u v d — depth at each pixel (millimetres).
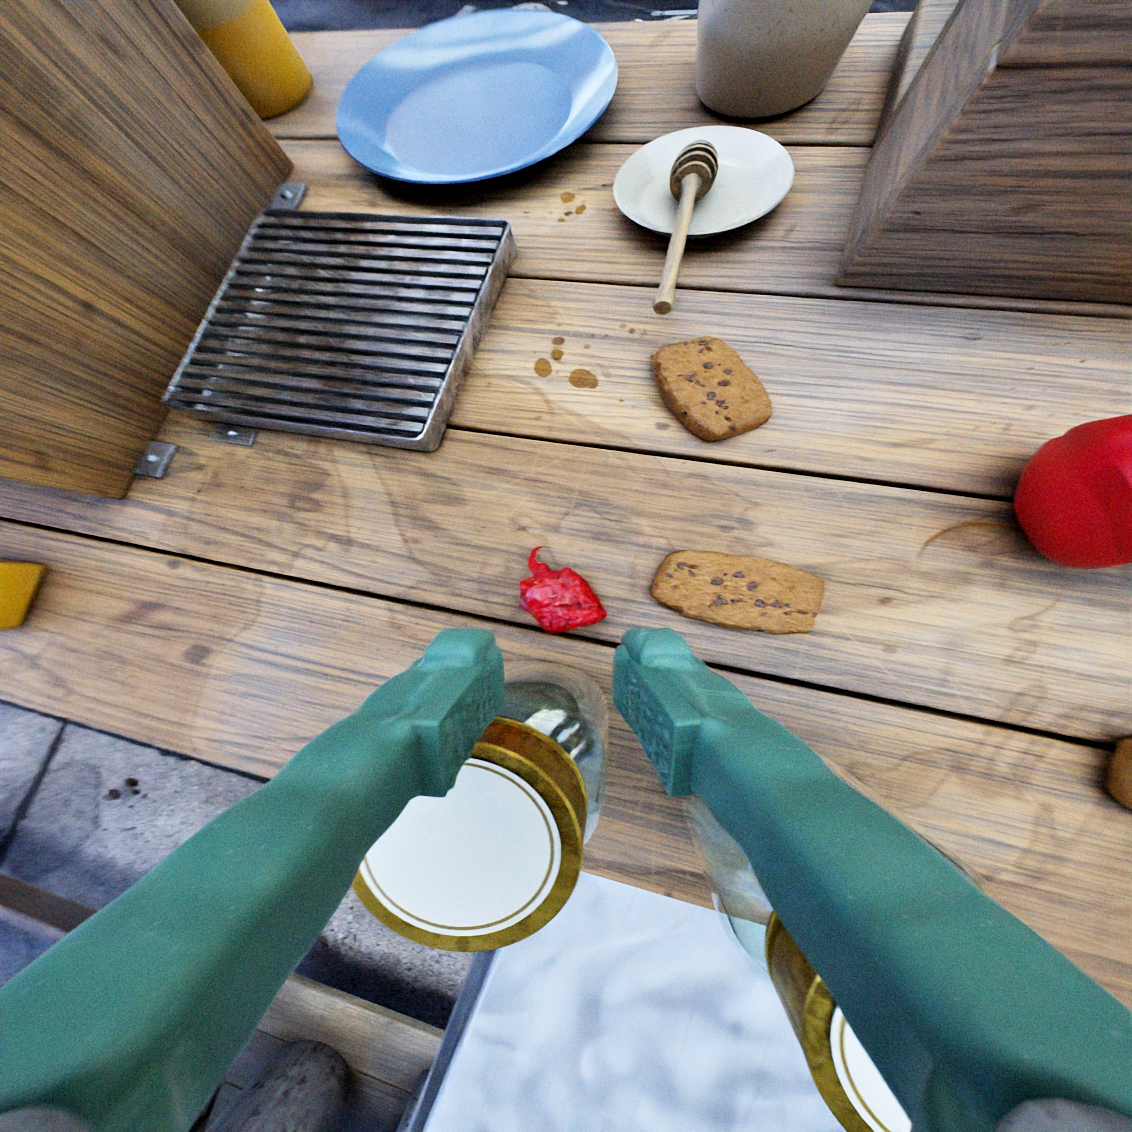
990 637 178
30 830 1123
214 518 238
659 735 76
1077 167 148
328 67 300
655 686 82
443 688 81
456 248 231
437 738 69
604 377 225
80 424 220
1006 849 163
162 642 228
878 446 199
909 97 193
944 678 177
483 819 95
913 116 180
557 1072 201
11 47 166
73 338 208
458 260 228
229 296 244
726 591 182
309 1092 733
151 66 205
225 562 234
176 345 251
